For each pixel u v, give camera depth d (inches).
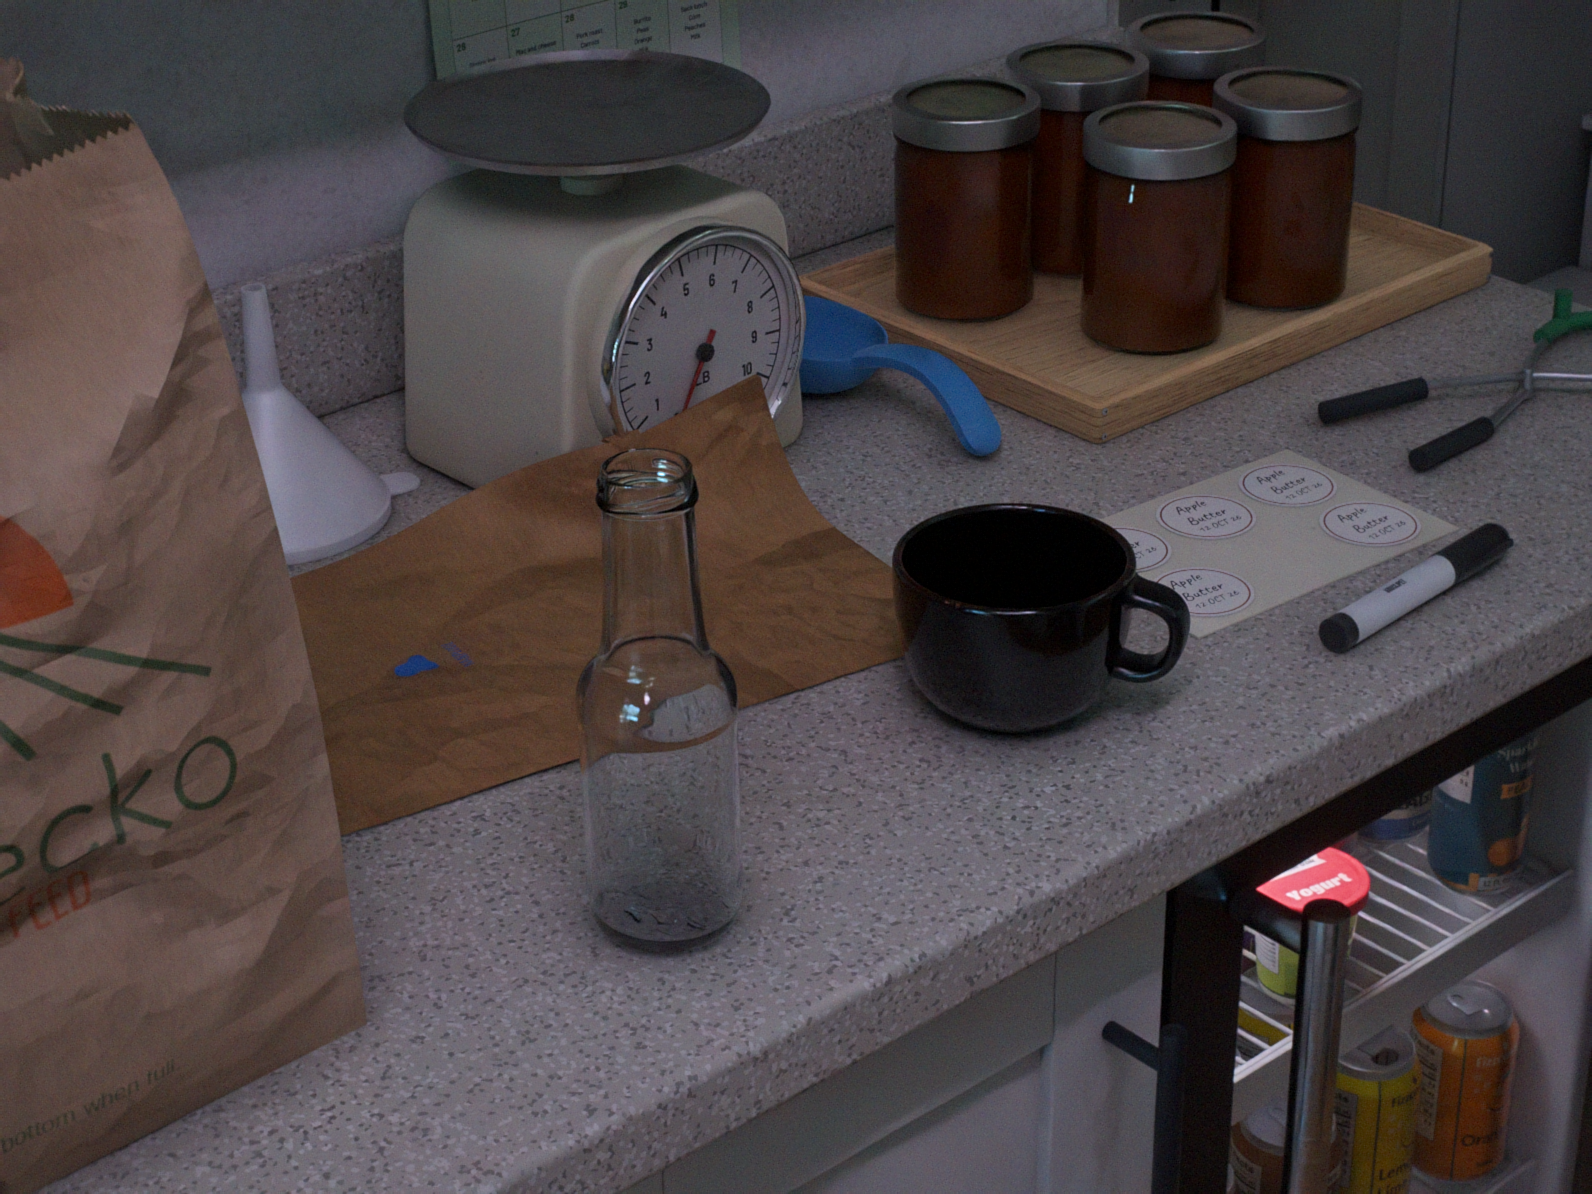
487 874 46.28
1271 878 53.71
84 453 35.84
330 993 42.04
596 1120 40.69
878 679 51.66
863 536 56.70
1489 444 59.96
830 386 61.70
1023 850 46.62
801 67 69.23
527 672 51.97
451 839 47.21
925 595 48.26
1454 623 53.12
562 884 45.98
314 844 40.97
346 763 49.29
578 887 45.90
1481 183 140.96
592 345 55.22
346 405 62.50
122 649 36.99
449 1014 42.95
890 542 56.45
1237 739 49.59
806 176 69.21
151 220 36.31
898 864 46.33
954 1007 45.16
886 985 43.78
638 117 57.29
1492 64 138.15
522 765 49.04
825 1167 46.51
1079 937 46.75
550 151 55.57
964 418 59.25
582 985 43.54
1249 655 52.19
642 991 43.38
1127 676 49.35
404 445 60.85
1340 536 56.17
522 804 48.13
